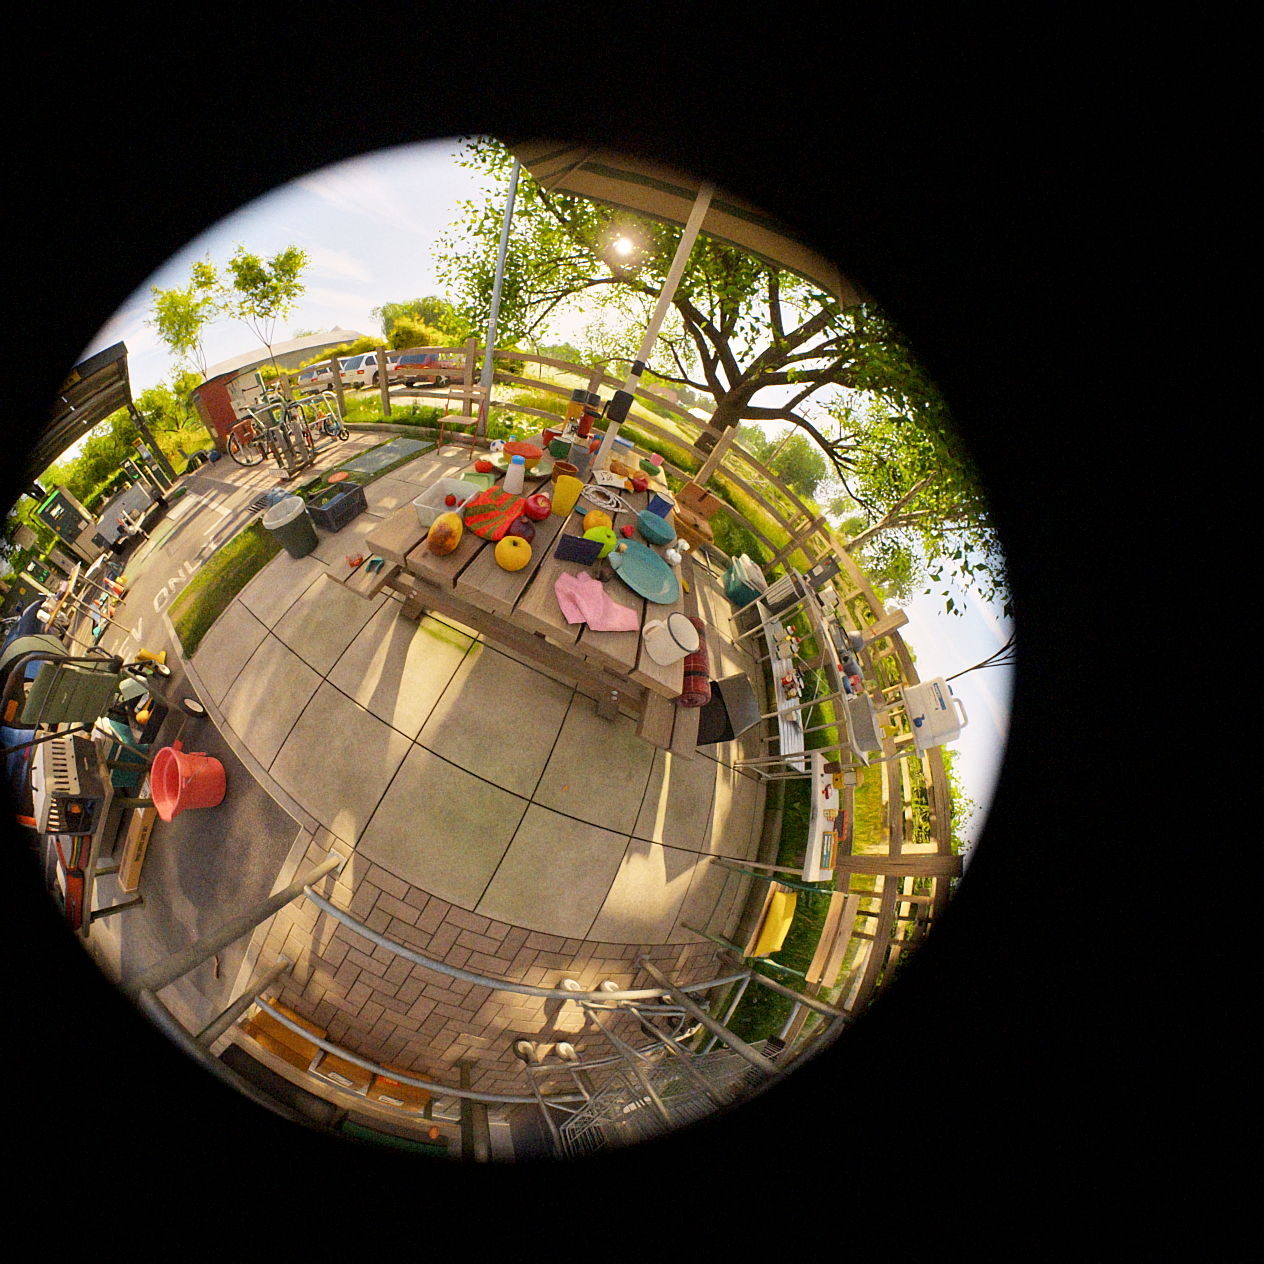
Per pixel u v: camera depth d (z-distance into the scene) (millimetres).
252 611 1093
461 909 666
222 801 615
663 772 1038
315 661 1044
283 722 880
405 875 703
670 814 935
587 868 799
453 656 1173
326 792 796
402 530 489
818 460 14454
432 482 1896
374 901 618
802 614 2139
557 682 1192
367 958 463
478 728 1039
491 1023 345
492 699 1107
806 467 13618
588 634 429
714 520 2613
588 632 431
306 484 1652
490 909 679
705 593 1795
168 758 448
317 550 1373
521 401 3942
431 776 916
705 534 1044
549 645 803
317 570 1295
